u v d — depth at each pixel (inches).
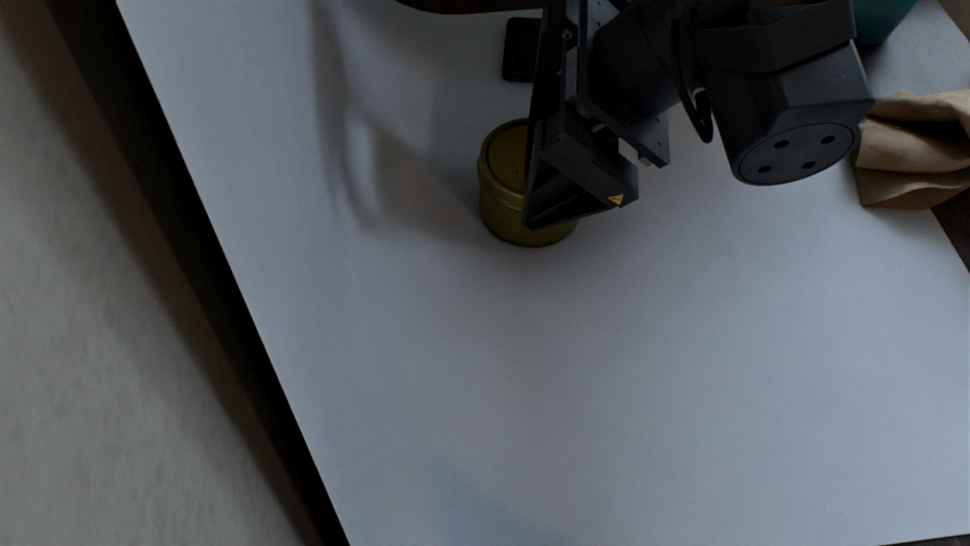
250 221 7.76
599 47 17.77
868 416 19.18
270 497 10.83
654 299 21.19
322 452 10.93
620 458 18.54
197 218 8.63
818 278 21.60
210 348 8.63
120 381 6.06
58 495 4.91
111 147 6.36
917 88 26.23
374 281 18.90
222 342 9.15
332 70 18.49
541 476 18.27
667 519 17.69
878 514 17.76
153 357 6.83
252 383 10.45
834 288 21.40
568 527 17.58
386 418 16.97
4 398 4.41
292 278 9.90
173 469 7.05
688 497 17.99
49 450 4.85
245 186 7.70
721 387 19.64
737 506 17.87
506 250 22.16
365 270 18.67
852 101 13.69
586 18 18.30
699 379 19.77
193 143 6.00
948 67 26.85
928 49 27.41
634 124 17.77
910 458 18.54
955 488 18.12
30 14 5.19
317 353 11.41
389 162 22.30
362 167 20.77
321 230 13.34
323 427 11.27
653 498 17.97
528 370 19.91
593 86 17.13
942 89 26.20
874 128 23.76
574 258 22.00
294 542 12.18
